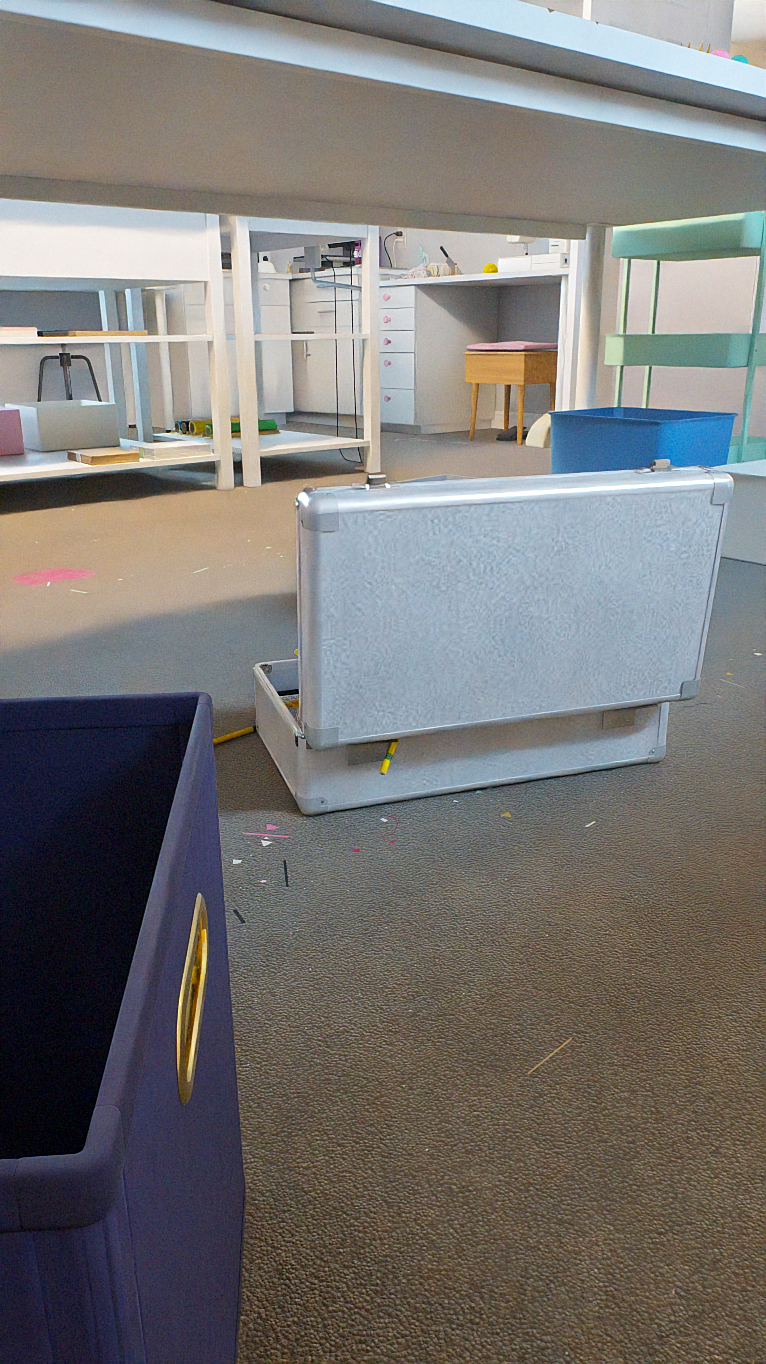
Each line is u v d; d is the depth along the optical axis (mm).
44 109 1234
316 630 941
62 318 5316
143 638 1723
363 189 1951
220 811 1095
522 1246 570
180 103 1210
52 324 5291
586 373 2759
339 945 853
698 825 1052
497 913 897
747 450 2734
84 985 547
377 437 3706
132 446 3269
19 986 543
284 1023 757
